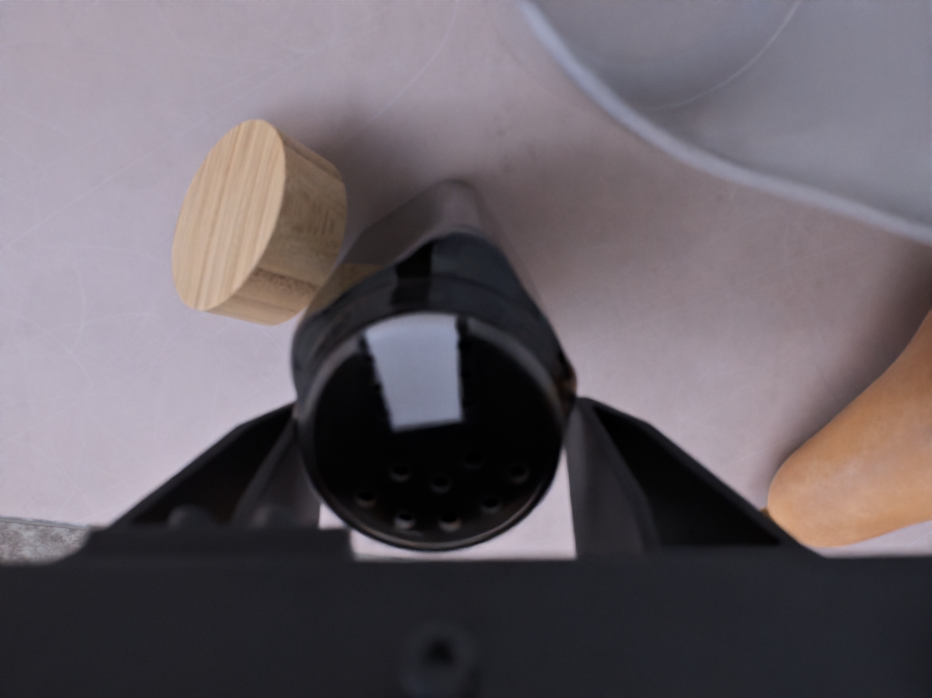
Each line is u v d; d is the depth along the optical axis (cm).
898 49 16.2
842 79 16.5
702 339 19.2
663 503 10.6
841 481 17.8
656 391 19.8
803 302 18.8
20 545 129.4
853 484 17.5
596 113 16.6
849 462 17.7
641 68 16.2
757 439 20.6
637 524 7.7
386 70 16.1
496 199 17.4
